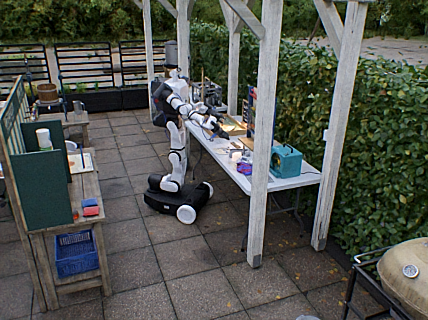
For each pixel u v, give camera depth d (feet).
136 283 9.776
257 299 9.316
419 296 5.538
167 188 12.741
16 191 7.290
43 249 8.161
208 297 9.358
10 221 12.319
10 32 51.850
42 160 7.222
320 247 10.862
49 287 8.618
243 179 10.100
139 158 17.059
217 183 14.920
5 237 11.522
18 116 8.656
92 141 18.907
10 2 48.108
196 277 10.007
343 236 10.711
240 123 13.768
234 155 11.572
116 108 23.471
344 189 10.546
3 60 21.377
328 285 9.791
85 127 17.245
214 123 10.380
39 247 8.107
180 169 12.315
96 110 23.075
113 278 9.936
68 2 49.235
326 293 9.528
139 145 18.488
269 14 7.358
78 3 52.709
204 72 20.672
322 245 10.857
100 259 8.802
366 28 72.338
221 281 9.880
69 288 8.890
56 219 7.838
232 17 14.055
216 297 9.361
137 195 13.979
